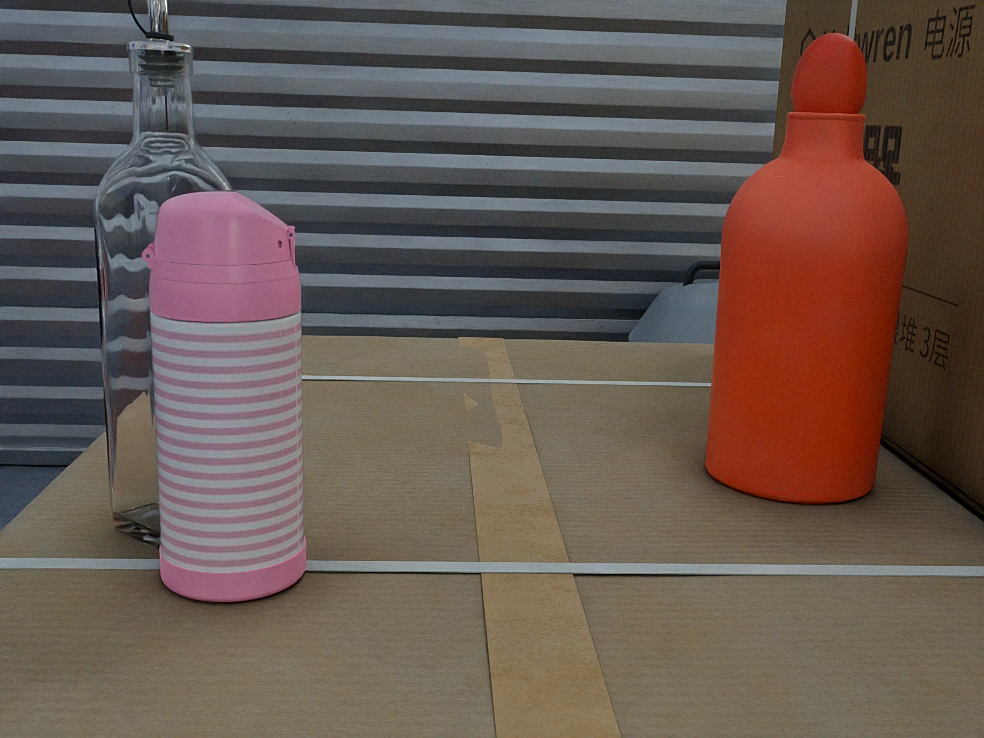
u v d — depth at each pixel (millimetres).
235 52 2086
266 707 418
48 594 507
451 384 925
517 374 970
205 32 2073
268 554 505
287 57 2095
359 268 2196
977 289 674
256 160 2130
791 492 656
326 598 515
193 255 465
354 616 498
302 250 2178
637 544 593
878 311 634
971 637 494
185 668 445
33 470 2214
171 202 475
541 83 2130
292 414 503
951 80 710
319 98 2116
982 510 669
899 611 518
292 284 490
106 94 2095
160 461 500
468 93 2126
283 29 2080
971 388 679
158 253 476
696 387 944
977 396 671
